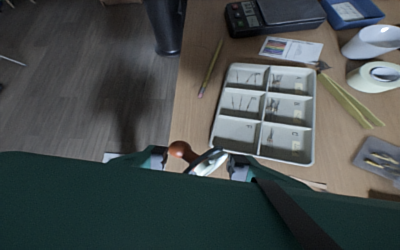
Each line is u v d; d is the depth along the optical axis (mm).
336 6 258
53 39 1496
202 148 203
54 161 59
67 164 57
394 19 237
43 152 1049
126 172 53
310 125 182
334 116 196
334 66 221
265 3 252
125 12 1505
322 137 188
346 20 244
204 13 298
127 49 1312
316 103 205
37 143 1082
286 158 181
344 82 210
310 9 235
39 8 1739
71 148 1033
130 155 83
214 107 222
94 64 1297
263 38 257
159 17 867
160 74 1166
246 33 251
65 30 1524
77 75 1275
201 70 249
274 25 239
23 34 1592
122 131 1030
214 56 248
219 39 268
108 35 1411
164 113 1039
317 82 216
